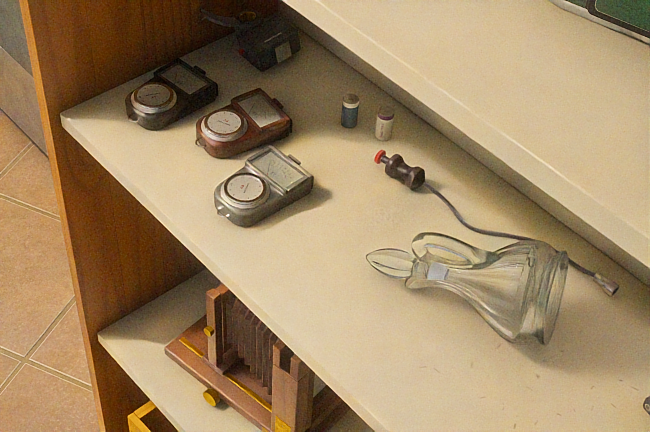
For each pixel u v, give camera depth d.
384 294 0.926
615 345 0.901
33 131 2.141
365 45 0.622
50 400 1.770
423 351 0.886
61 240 2.015
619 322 0.918
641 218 0.526
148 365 1.297
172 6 1.088
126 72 1.098
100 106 1.076
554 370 0.879
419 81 0.598
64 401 1.770
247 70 1.128
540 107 0.581
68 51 1.028
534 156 0.554
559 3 0.645
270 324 0.910
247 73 1.125
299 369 1.097
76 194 1.155
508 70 0.602
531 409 0.852
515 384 0.868
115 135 1.048
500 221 0.995
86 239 1.210
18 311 1.894
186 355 1.285
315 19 0.648
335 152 1.048
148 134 1.051
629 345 0.902
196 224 0.971
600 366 0.885
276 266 0.941
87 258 1.231
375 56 0.619
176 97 1.062
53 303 1.910
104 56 1.064
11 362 1.818
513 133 0.565
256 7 1.176
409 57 0.605
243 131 1.032
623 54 0.618
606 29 0.634
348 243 0.965
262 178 0.990
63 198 1.145
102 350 1.359
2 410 1.752
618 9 0.614
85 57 1.048
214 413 1.255
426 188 1.020
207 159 1.031
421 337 0.896
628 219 0.525
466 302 0.925
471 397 0.857
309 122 1.076
